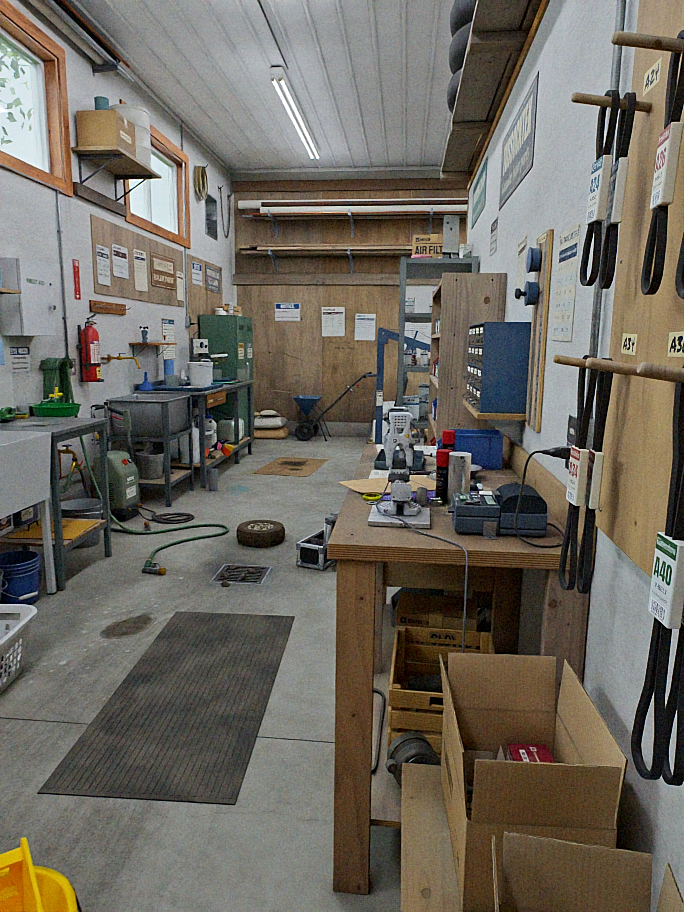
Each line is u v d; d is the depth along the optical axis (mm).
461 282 2707
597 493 1164
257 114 6628
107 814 1835
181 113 6577
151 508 5143
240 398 7761
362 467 2294
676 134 864
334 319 8924
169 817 1825
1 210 3882
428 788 1345
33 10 4160
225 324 7513
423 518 1585
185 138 7004
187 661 2694
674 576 747
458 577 2201
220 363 7596
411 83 5795
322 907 1542
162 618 3119
